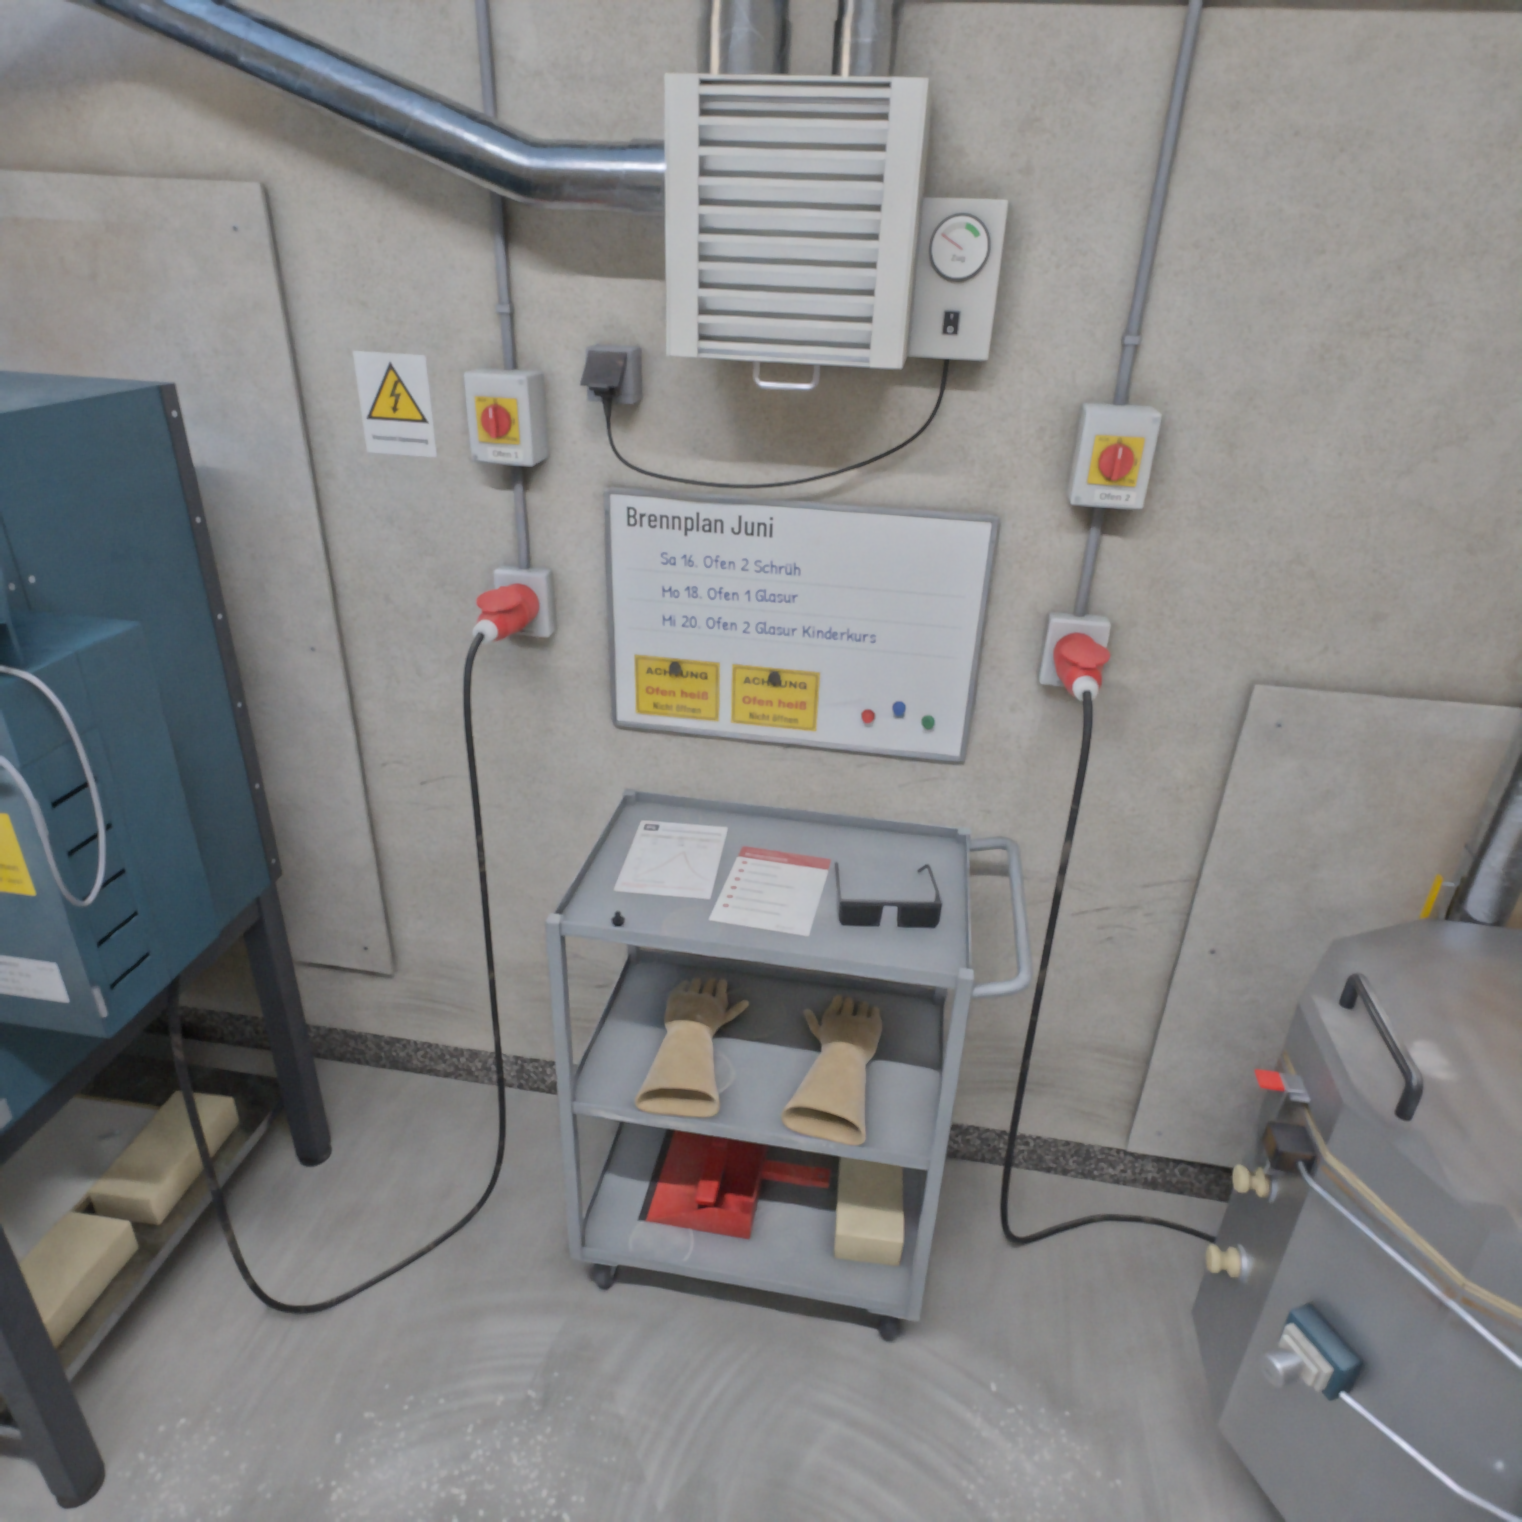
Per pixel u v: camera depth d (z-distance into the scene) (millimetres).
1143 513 1511
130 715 1164
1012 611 1609
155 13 1296
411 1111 2213
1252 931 1764
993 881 1834
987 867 1824
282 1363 1724
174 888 1266
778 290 1289
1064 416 1470
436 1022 2229
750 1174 1924
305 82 1301
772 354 1322
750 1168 1937
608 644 1753
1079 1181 2108
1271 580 1523
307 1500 1544
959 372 1468
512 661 1800
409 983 2190
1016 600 1601
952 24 1291
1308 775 1623
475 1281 1865
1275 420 1428
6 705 1005
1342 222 1315
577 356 1548
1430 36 1221
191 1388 1684
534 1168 2090
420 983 2185
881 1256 1760
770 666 1709
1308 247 1332
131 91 1490
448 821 1980
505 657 1799
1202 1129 1974
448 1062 2278
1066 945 1869
